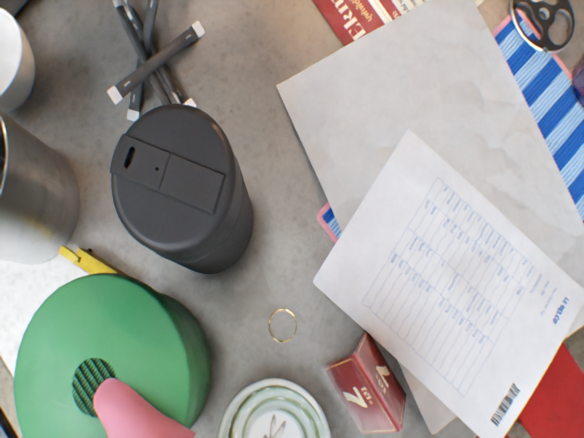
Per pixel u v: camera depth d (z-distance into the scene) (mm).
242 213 367
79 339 331
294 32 500
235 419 438
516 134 482
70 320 335
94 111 490
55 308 338
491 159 478
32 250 426
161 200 312
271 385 434
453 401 447
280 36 500
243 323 463
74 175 479
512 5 494
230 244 376
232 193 315
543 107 486
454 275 463
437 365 451
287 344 460
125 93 451
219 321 463
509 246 466
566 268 464
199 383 383
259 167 482
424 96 487
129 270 470
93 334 332
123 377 327
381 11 502
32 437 327
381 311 456
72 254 449
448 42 496
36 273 469
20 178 364
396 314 457
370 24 500
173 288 467
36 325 337
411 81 490
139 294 341
